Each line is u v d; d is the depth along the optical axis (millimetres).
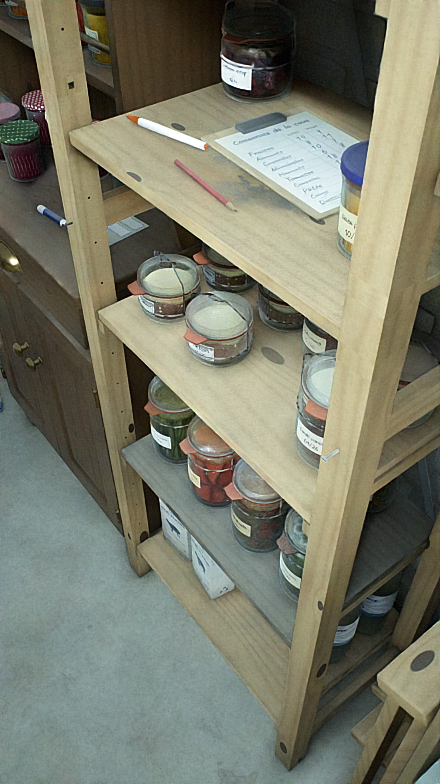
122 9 920
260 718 1498
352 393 654
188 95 988
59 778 1422
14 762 1444
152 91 1019
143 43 967
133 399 1397
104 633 1637
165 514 1550
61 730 1487
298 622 1018
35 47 869
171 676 1564
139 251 1244
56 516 1869
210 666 1579
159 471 1340
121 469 1426
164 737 1474
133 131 911
